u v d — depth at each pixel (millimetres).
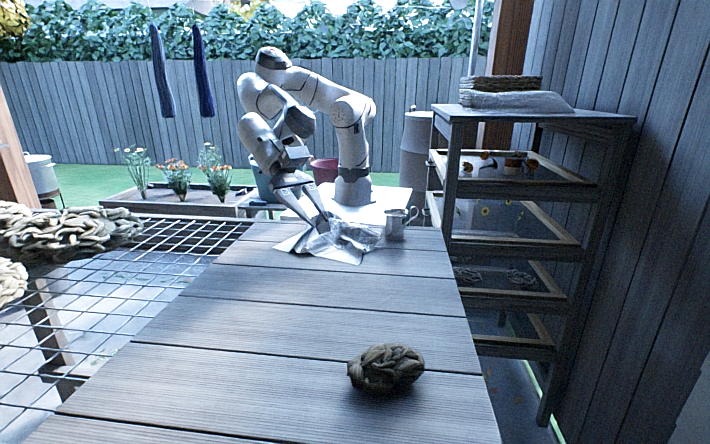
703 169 776
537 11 1782
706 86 778
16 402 1513
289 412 457
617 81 1098
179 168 2901
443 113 1163
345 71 5136
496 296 1258
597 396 1122
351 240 908
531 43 1843
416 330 610
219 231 1033
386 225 958
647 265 931
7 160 2226
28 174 2357
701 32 798
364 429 434
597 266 1156
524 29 1589
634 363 962
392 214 986
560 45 1505
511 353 1301
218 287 742
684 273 812
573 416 1258
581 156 1290
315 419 448
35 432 431
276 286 745
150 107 5721
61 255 781
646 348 920
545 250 1142
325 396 481
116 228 857
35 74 5779
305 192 925
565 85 1441
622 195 1050
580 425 1210
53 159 6309
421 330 610
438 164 1342
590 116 971
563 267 1384
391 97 5181
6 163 2221
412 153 2174
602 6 1201
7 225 919
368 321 634
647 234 943
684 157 828
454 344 577
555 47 1553
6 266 680
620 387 1014
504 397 1533
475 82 1275
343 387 495
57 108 5943
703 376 727
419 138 2123
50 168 3158
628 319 994
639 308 953
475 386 496
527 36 1597
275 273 797
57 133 6110
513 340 1323
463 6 2464
